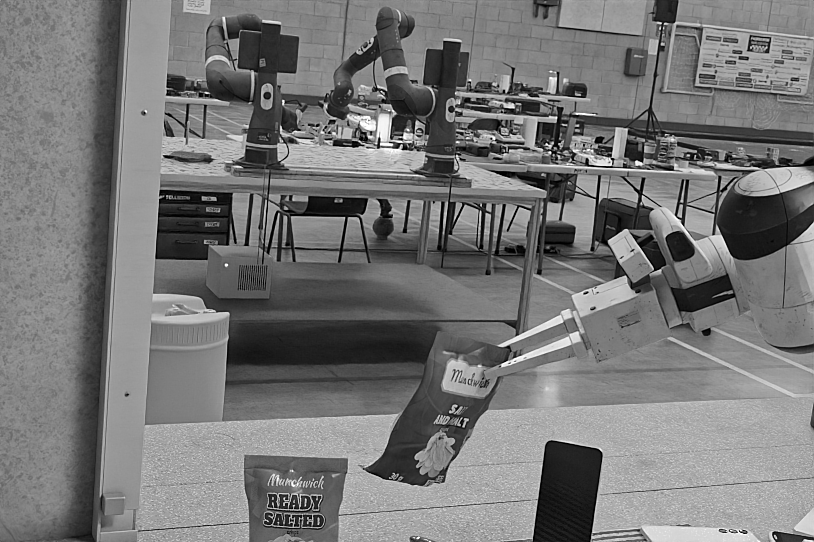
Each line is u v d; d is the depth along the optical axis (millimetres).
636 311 1237
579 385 5744
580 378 5863
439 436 1270
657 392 5765
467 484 1891
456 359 1247
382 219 8862
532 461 2023
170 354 3610
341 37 20133
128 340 1509
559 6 21617
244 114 17381
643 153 8811
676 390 5832
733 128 23760
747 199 1115
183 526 1636
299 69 19966
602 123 22526
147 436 1951
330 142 8021
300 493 1457
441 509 1784
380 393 5305
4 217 1448
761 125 23961
